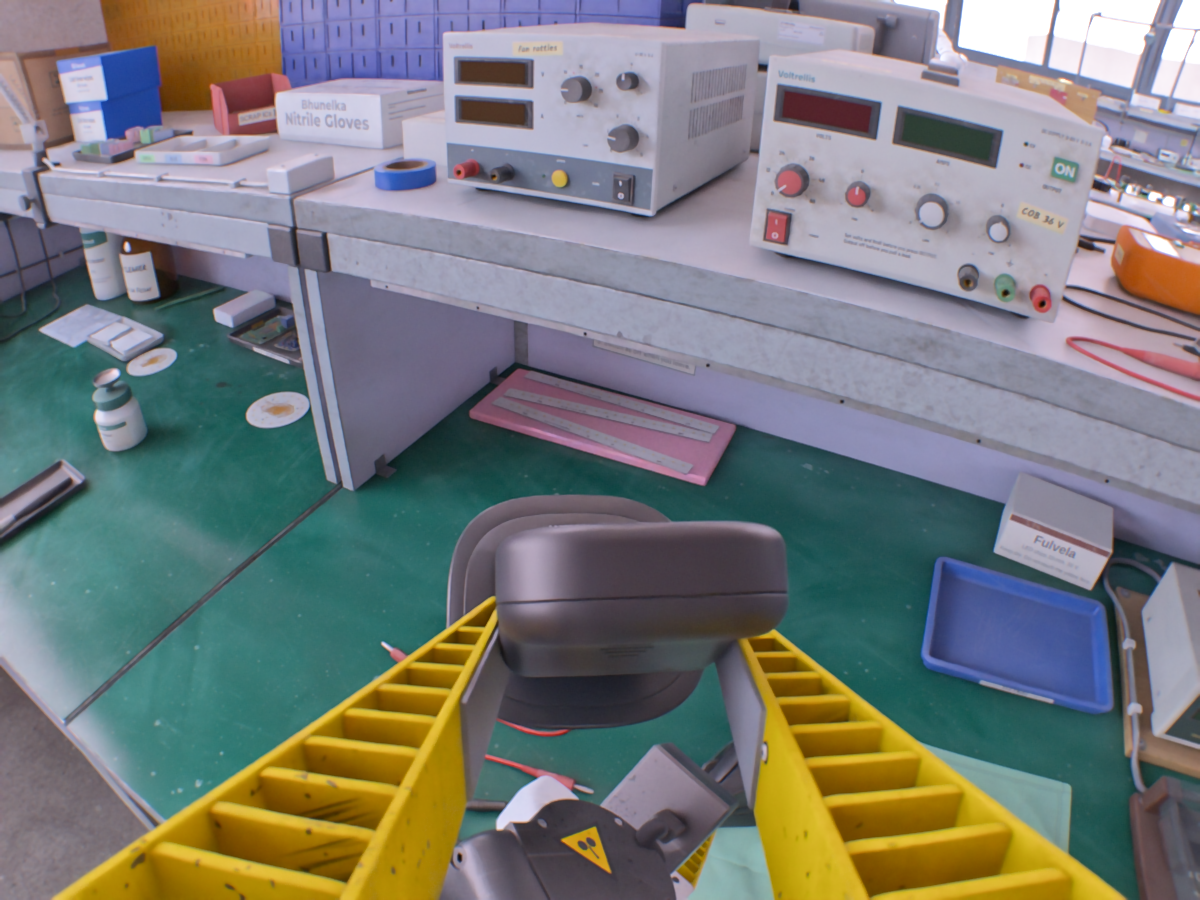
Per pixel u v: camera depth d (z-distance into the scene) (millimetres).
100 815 1146
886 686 612
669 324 527
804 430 922
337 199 621
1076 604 674
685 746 563
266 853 71
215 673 589
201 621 638
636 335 545
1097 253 627
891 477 876
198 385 1004
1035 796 501
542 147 567
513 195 628
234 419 932
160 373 1032
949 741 558
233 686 580
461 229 565
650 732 574
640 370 991
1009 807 496
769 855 97
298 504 793
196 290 1306
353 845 71
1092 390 403
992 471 826
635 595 100
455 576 241
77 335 1147
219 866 61
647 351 550
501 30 586
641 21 820
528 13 875
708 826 265
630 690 218
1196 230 715
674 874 328
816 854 74
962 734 563
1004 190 407
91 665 572
